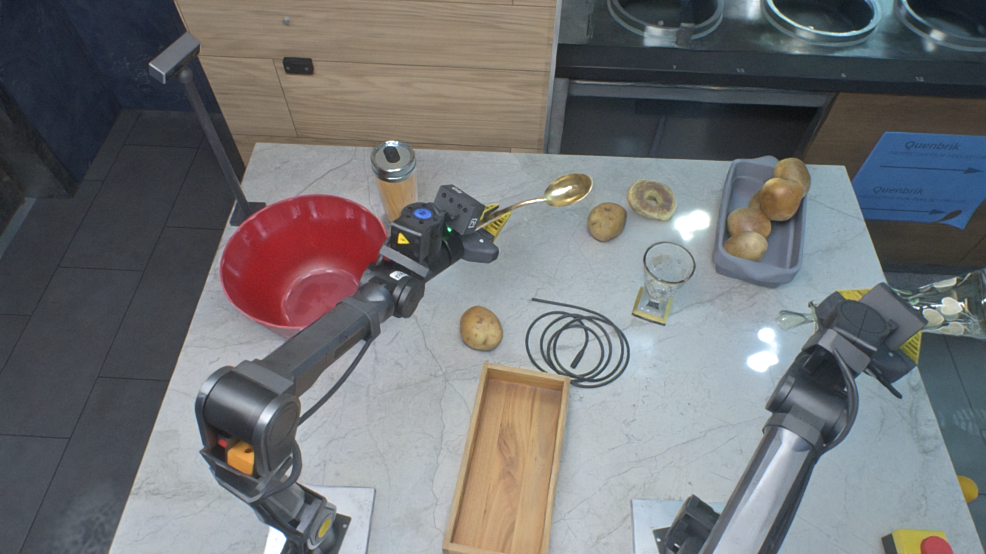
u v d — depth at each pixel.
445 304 1.233
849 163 1.856
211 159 2.584
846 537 1.006
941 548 0.923
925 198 1.957
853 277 1.287
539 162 1.449
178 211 2.430
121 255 2.310
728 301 1.249
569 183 1.053
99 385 2.027
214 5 1.305
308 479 1.041
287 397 0.643
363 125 1.549
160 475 1.040
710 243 1.328
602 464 1.064
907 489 1.050
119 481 1.860
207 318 1.206
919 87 1.597
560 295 1.249
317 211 1.207
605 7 1.736
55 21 2.320
